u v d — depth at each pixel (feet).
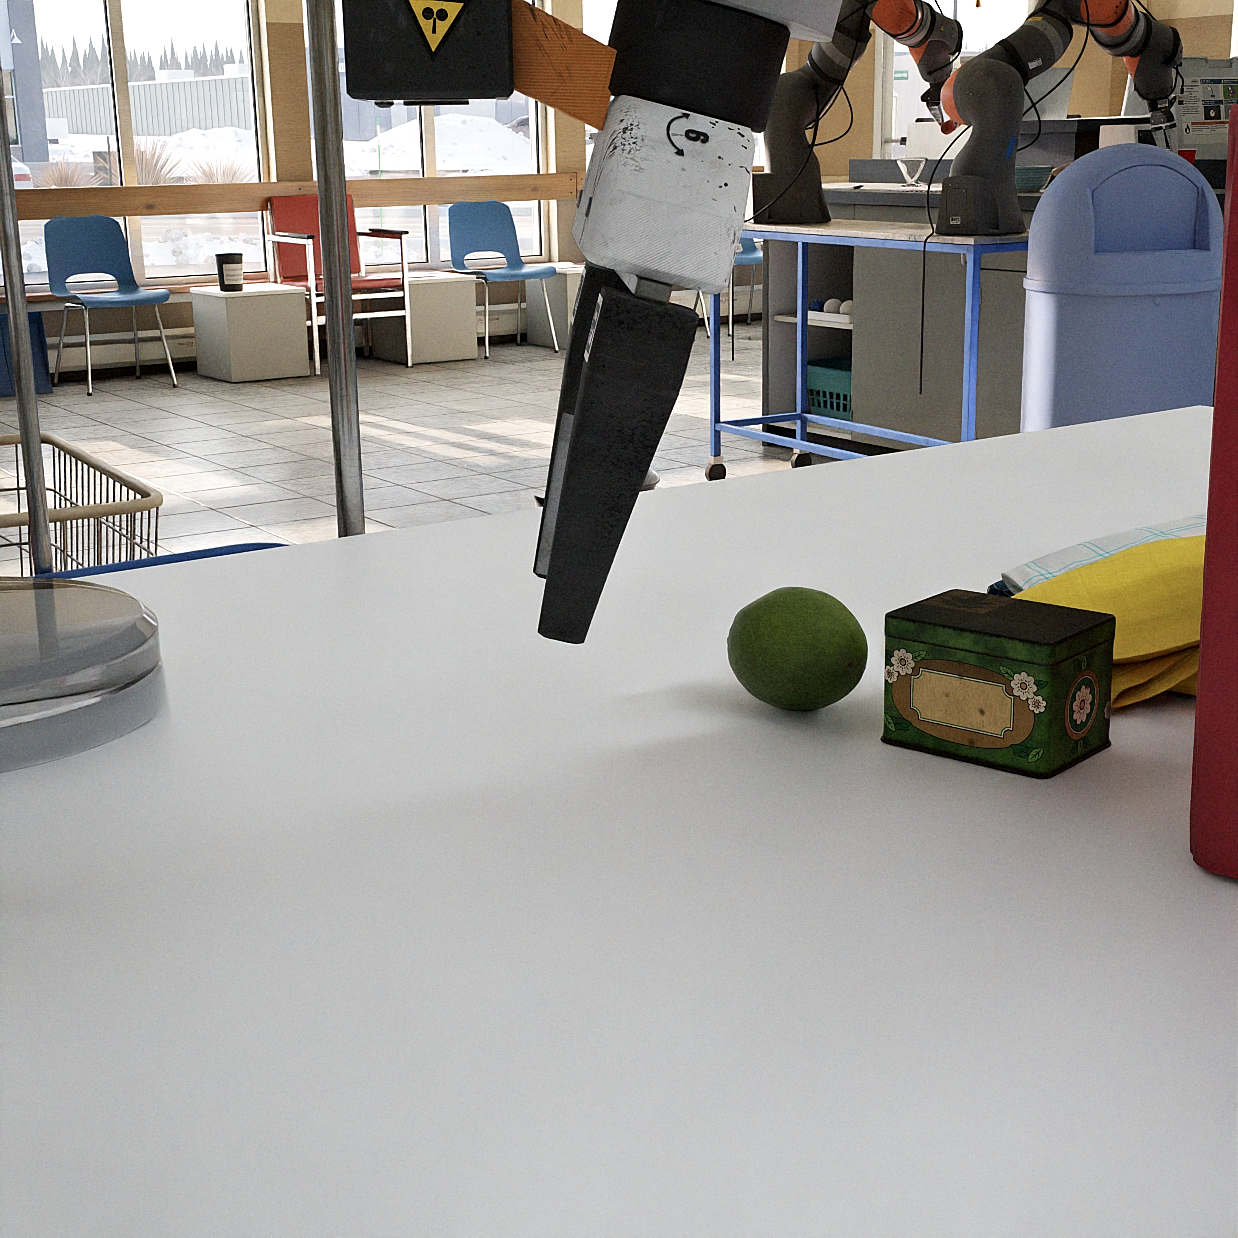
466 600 3.765
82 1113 1.820
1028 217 18.061
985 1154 1.717
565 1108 1.809
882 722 2.952
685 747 2.850
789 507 4.622
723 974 2.087
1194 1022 1.961
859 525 4.400
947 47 18.773
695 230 1.656
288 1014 2.012
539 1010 2.010
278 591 3.867
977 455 5.289
